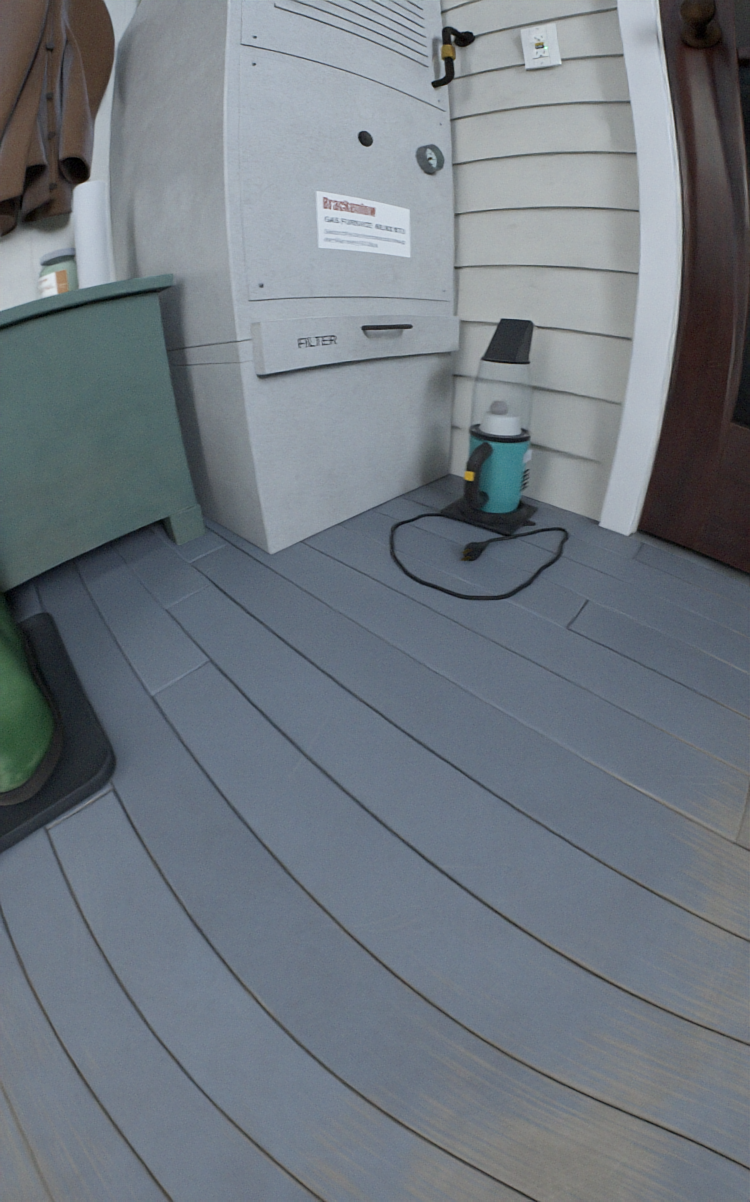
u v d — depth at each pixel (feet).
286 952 0.759
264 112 1.030
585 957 0.695
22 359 1.328
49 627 1.724
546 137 1.400
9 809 0.959
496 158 1.680
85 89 0.939
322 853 0.975
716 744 1.122
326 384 2.000
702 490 1.913
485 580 1.958
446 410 2.773
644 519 2.243
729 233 1.122
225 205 1.229
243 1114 0.399
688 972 0.582
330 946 0.775
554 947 0.733
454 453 3.039
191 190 1.305
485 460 2.204
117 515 2.001
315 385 1.957
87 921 0.748
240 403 1.773
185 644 1.647
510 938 0.767
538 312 2.099
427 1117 0.412
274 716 1.355
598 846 0.930
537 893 0.852
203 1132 0.337
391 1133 0.380
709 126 0.778
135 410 1.847
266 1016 0.624
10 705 1.094
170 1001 0.619
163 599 1.910
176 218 1.471
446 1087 0.475
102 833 0.970
